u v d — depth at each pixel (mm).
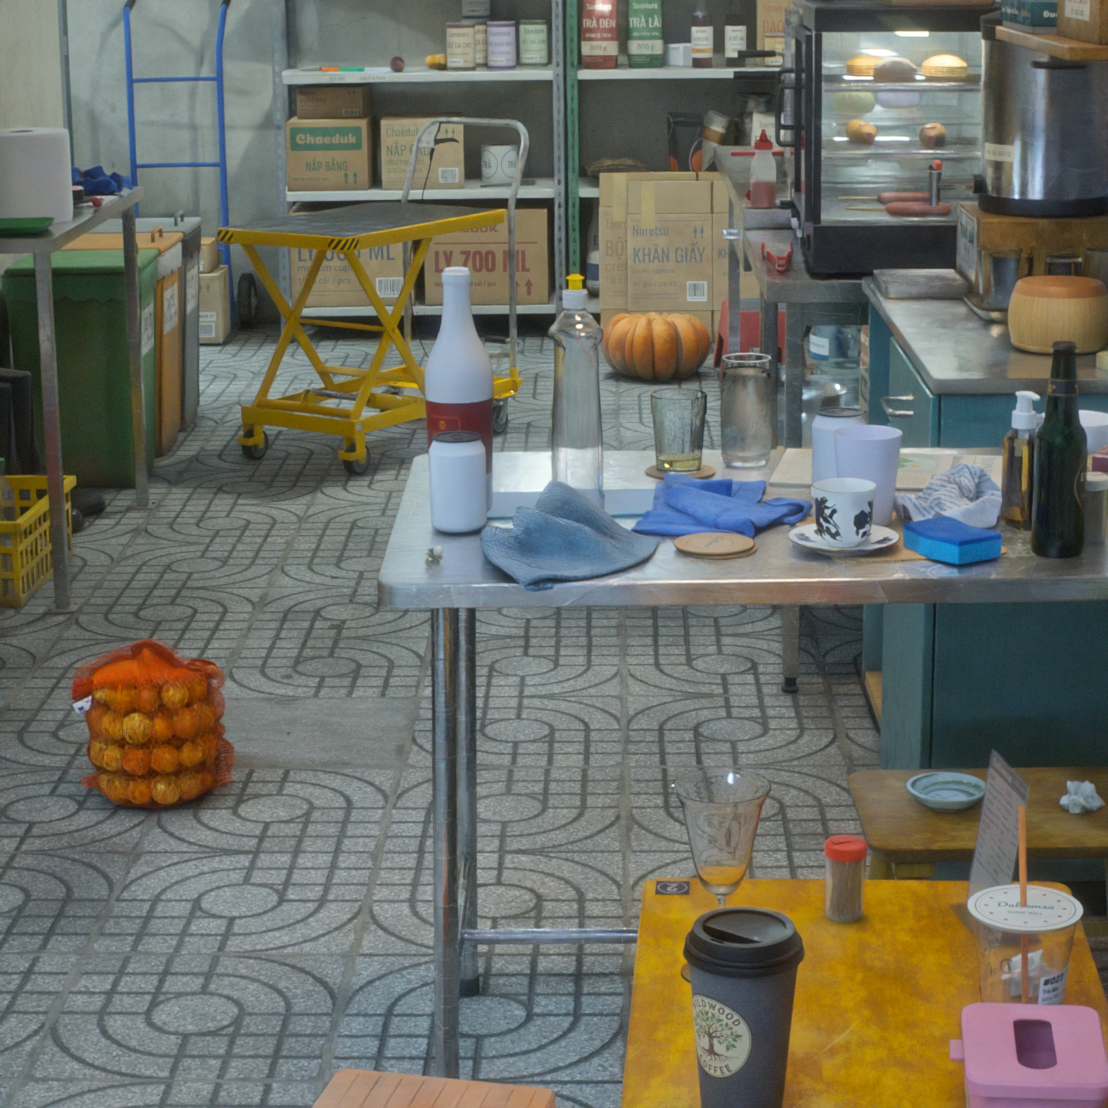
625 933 3052
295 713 4586
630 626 5119
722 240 8452
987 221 4018
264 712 4594
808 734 4429
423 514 2911
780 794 4129
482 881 3774
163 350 6730
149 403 6549
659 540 2775
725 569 2649
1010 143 4042
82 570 5621
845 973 2214
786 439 4542
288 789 4185
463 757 3279
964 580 2603
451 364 2836
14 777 4256
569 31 8326
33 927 3614
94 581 5526
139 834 3984
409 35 8776
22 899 3719
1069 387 2636
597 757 4325
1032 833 2738
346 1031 3266
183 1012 3326
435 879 2740
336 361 8239
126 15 8621
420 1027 3275
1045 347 3555
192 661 4119
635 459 3189
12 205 5274
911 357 3644
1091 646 3486
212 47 8800
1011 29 3771
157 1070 3156
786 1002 1915
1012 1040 1917
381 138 8471
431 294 8592
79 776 4259
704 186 8435
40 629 5154
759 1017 1903
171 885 3770
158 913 3663
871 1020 2117
